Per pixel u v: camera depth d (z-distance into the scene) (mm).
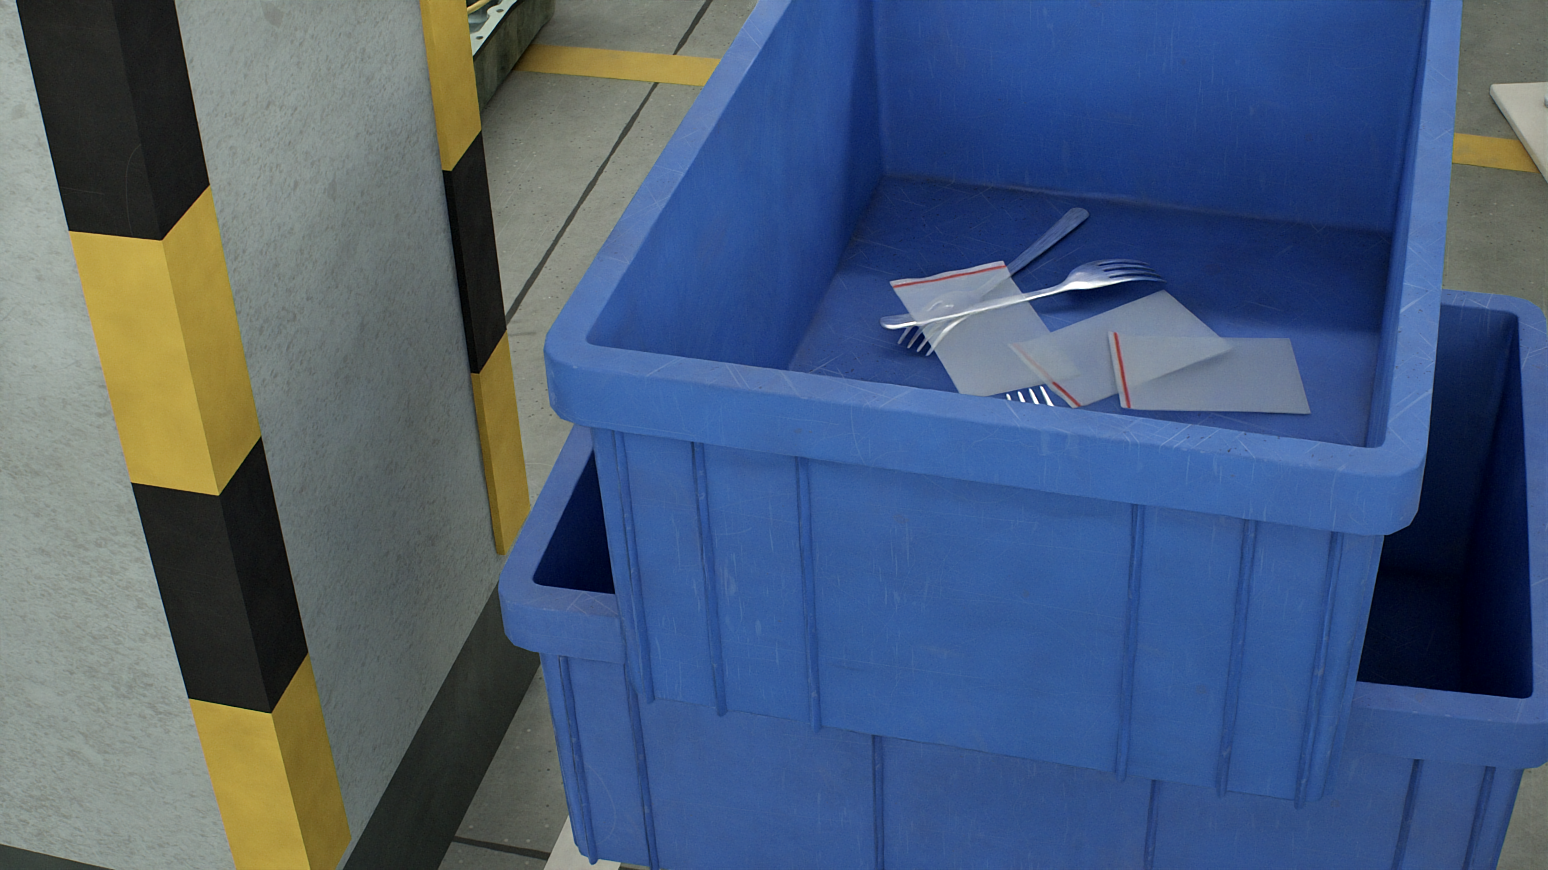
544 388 1975
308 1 1194
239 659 1224
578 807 1246
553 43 2484
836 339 1305
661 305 1059
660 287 1055
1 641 1282
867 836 1208
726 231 1143
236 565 1183
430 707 1492
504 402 1542
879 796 1182
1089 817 1162
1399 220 1226
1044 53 1369
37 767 1344
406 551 1422
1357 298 1316
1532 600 1107
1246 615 949
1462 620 1386
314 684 1296
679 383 940
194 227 1094
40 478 1192
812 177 1287
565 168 2269
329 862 1343
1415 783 1092
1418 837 1119
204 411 1128
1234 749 999
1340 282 1330
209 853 1346
